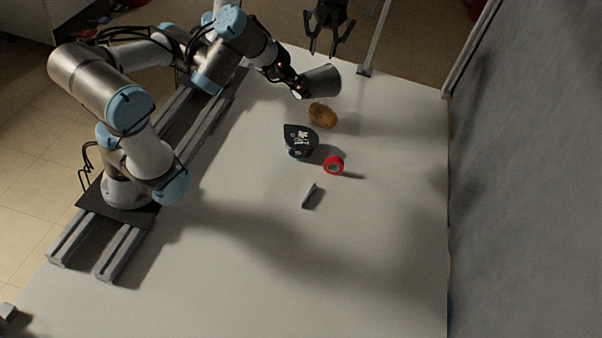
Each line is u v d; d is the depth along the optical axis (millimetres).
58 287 845
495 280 807
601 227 555
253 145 1220
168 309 855
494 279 812
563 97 761
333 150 1265
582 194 627
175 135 1193
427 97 1550
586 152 640
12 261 1625
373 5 3550
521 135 883
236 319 865
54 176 1931
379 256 1033
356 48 3205
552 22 905
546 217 703
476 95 1272
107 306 837
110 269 849
